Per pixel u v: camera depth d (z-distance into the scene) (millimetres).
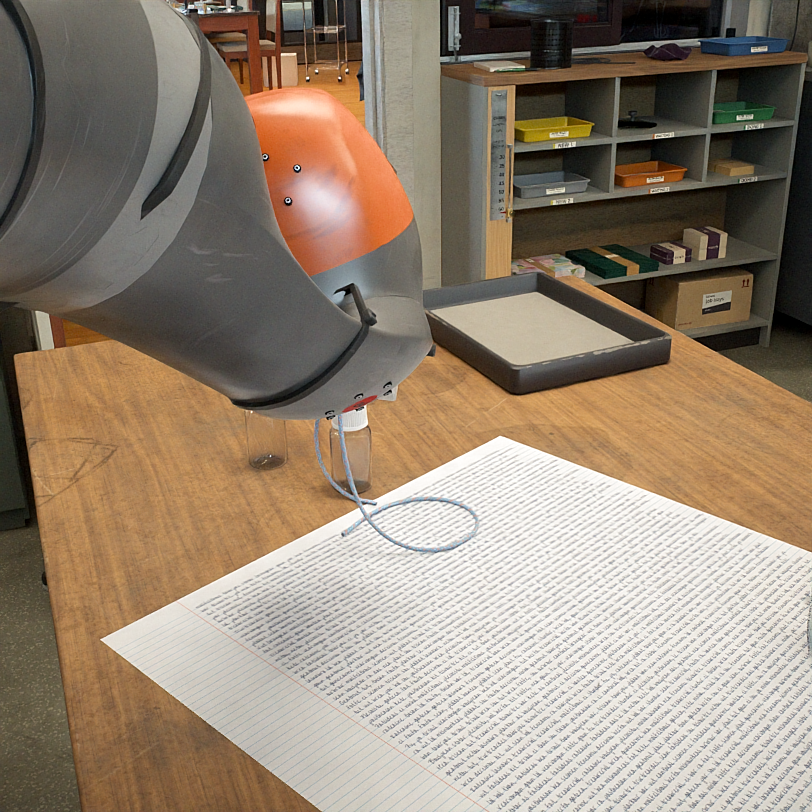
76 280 386
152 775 658
